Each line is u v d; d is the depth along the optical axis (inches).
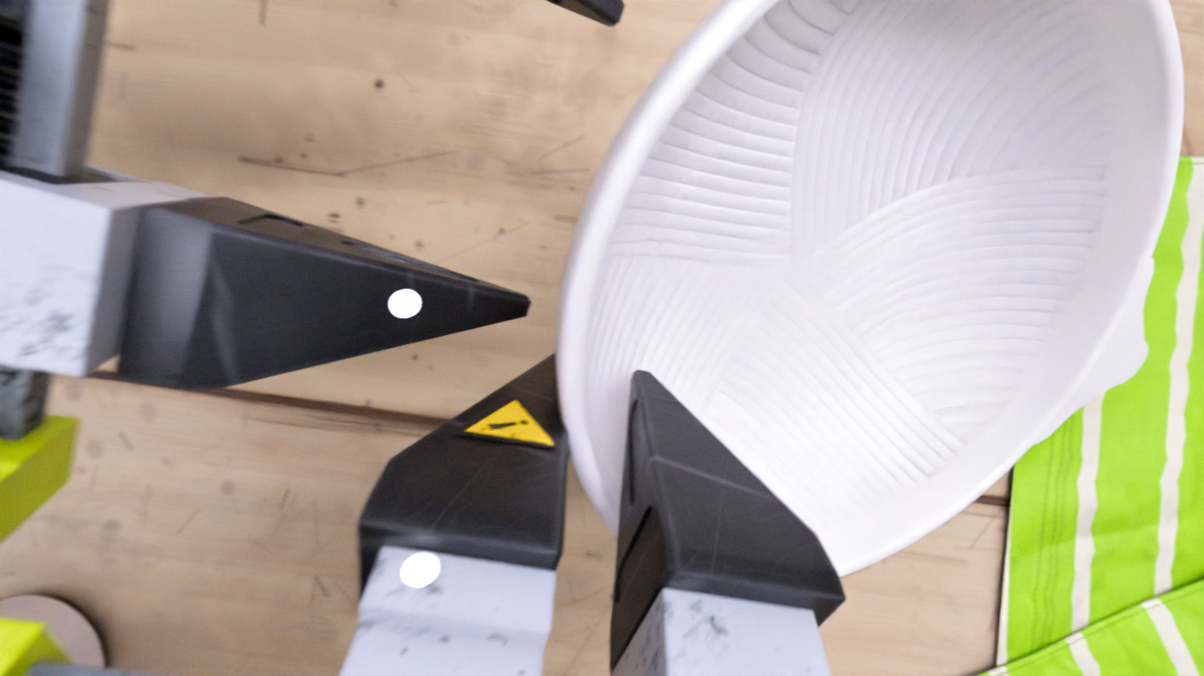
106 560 9.38
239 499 9.30
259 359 3.54
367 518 2.75
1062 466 9.16
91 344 2.89
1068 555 9.30
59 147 2.99
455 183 8.85
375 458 9.24
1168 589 9.36
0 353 2.74
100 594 9.44
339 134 8.78
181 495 9.29
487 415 3.78
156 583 9.42
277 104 8.73
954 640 9.55
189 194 3.84
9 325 2.72
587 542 9.38
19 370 3.21
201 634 9.50
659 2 8.61
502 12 8.62
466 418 3.71
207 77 8.69
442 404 9.16
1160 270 8.88
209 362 3.39
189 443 9.21
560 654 9.55
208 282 3.25
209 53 8.66
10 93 3.20
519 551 2.85
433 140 8.79
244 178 8.83
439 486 3.04
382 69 8.69
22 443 3.31
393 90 8.72
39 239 2.66
